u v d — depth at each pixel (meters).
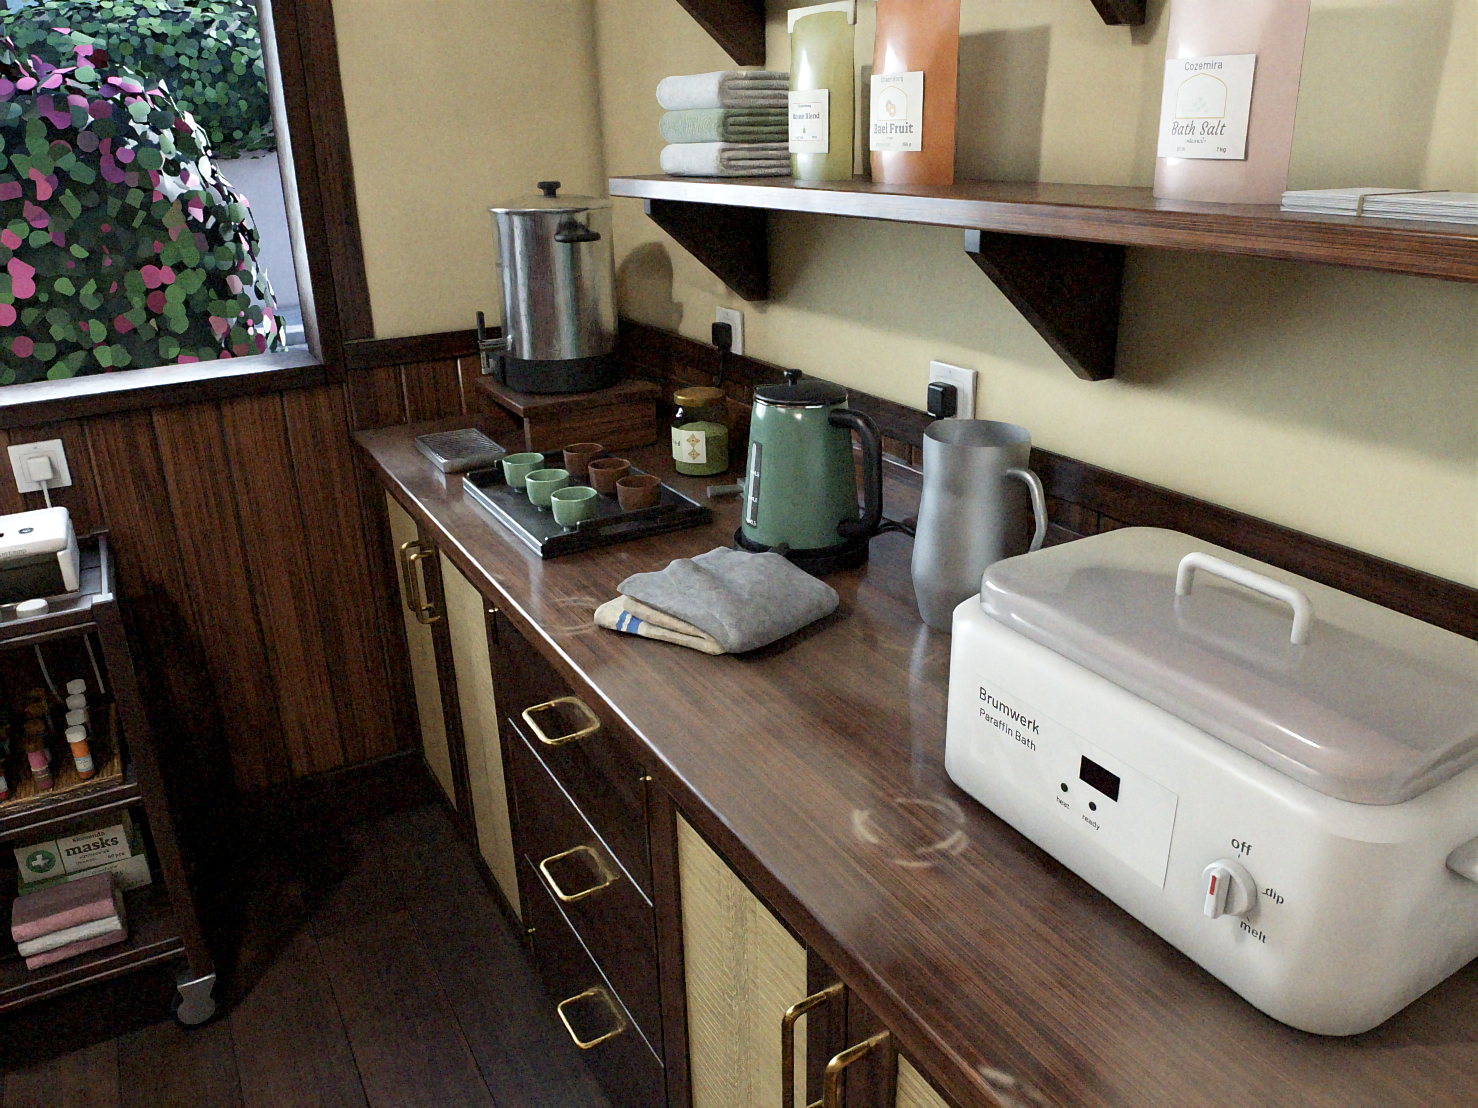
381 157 1.975
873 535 1.498
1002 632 0.833
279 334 3.409
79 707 1.734
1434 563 0.899
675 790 0.965
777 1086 0.995
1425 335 0.868
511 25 2.018
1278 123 0.805
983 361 1.336
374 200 1.992
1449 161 0.823
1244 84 0.806
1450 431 0.866
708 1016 1.117
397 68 1.942
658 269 2.065
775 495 1.355
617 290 2.250
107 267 2.817
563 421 1.854
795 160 1.350
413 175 2.013
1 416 1.775
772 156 1.442
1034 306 1.067
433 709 2.108
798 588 1.218
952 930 0.758
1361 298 0.908
